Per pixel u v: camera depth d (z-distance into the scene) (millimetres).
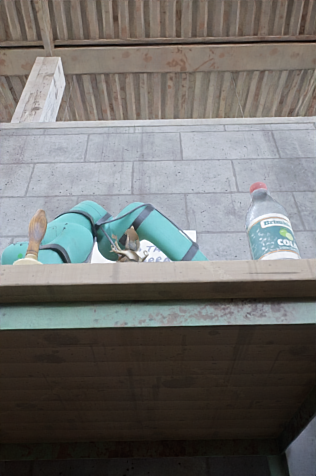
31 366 600
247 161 1633
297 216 1425
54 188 1541
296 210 1445
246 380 652
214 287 452
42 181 1569
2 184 1561
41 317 454
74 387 663
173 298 467
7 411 745
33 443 895
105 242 920
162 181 1559
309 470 904
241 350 571
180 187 1535
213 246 1340
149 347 560
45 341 542
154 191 1522
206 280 444
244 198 1490
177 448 884
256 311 456
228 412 766
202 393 691
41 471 910
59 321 451
